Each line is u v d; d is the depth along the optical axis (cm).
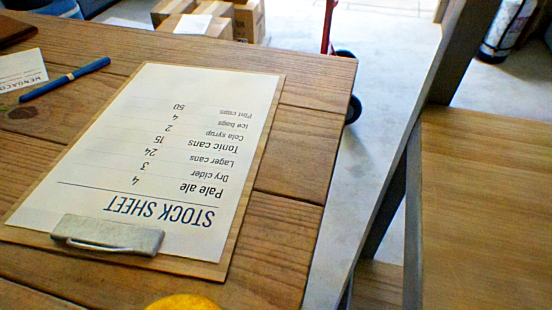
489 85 196.3
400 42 234.6
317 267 117.3
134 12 273.8
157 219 29.9
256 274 26.7
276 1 289.2
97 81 46.6
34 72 48.2
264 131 38.4
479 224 25.3
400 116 176.5
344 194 140.0
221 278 26.1
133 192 32.1
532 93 190.4
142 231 28.2
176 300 19.0
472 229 25.0
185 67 48.2
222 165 34.5
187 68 48.0
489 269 22.7
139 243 27.4
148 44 54.2
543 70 207.5
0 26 55.2
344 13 270.1
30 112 41.7
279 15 268.1
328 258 119.7
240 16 185.4
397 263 118.2
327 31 139.6
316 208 31.2
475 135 32.3
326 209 134.7
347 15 267.3
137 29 58.1
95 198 31.6
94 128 38.8
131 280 26.4
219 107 41.5
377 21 259.1
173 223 29.6
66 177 33.4
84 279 26.5
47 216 30.2
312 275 115.2
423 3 284.0
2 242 28.8
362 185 143.4
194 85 44.9
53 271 27.0
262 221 30.2
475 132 32.6
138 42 54.7
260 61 50.2
